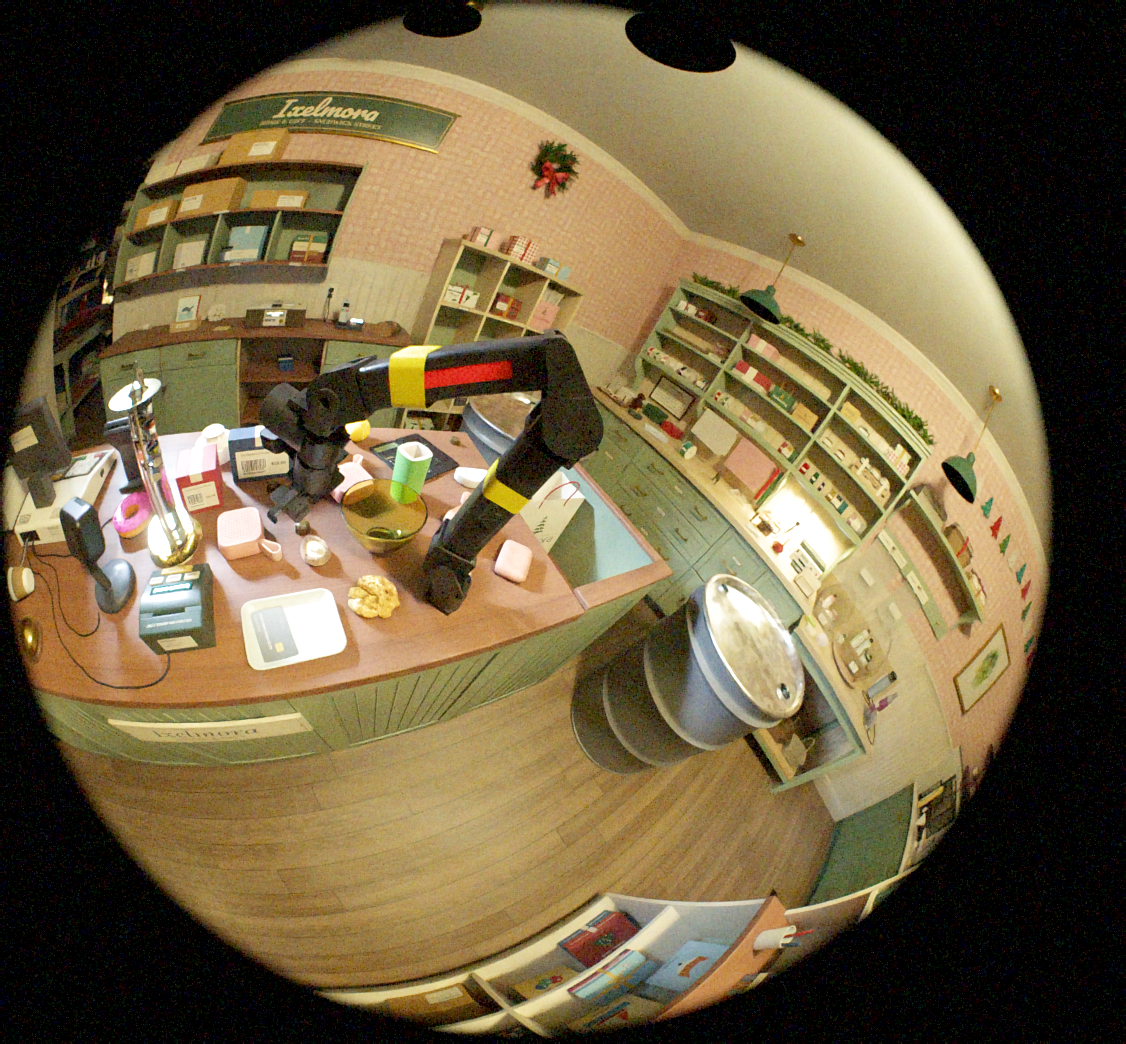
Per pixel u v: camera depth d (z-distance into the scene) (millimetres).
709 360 1924
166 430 983
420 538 600
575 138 1029
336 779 762
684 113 440
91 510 132
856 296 959
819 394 1487
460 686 715
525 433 314
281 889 284
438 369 273
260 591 376
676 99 356
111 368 485
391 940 292
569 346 243
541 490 1103
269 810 530
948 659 613
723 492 1859
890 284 559
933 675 701
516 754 1125
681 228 1849
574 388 266
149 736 193
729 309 1808
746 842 900
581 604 688
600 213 1615
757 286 1643
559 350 245
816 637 1266
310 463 338
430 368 271
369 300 1519
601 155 1173
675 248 2046
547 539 1094
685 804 1100
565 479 1071
